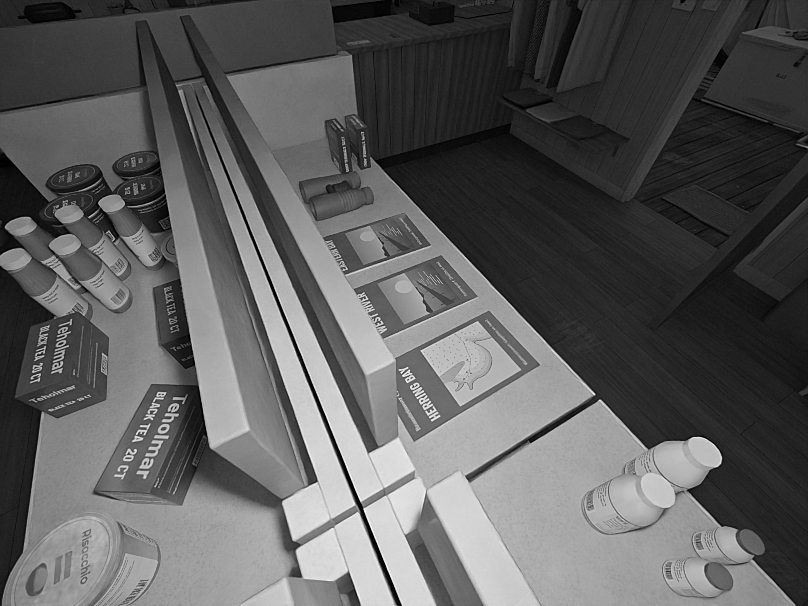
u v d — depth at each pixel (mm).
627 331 1930
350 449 294
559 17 2175
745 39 3518
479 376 549
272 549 413
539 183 2875
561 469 467
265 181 323
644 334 1916
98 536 335
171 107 472
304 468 470
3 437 1585
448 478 161
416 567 243
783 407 1647
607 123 2577
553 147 3074
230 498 448
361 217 821
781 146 3238
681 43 2028
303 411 315
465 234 2468
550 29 2187
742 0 1783
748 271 2137
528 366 560
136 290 679
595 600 382
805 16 4028
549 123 2631
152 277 701
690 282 1666
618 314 2005
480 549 144
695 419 1614
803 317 1782
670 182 2871
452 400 524
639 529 423
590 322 1971
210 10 790
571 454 479
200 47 585
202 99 772
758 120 3536
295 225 280
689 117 3644
